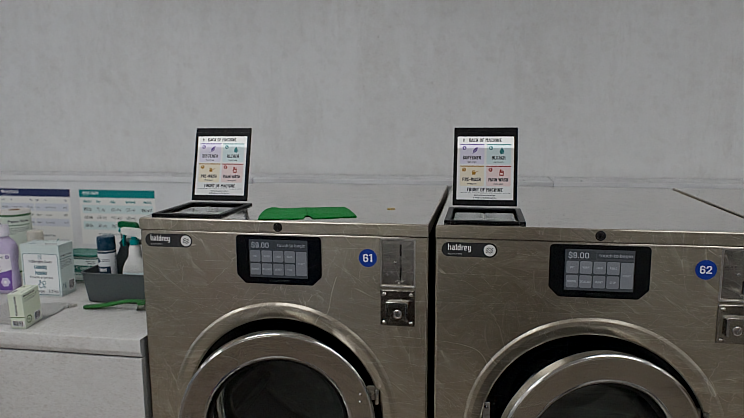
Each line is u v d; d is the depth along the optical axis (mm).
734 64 2632
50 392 1978
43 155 3267
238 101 3037
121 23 3081
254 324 1869
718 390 1629
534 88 2787
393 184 2675
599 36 2708
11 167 3311
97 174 3062
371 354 1778
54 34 3152
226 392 1939
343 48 2909
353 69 2915
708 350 1618
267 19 2951
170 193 2934
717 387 1628
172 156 3141
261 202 2146
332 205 2065
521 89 2798
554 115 2790
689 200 2135
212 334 1857
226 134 2111
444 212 1904
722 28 2619
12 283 2378
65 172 3181
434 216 1915
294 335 1743
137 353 1900
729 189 2434
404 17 2839
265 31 2961
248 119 3042
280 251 1777
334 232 1746
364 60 2900
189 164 3131
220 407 1924
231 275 1821
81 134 3210
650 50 2681
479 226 1674
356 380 1768
